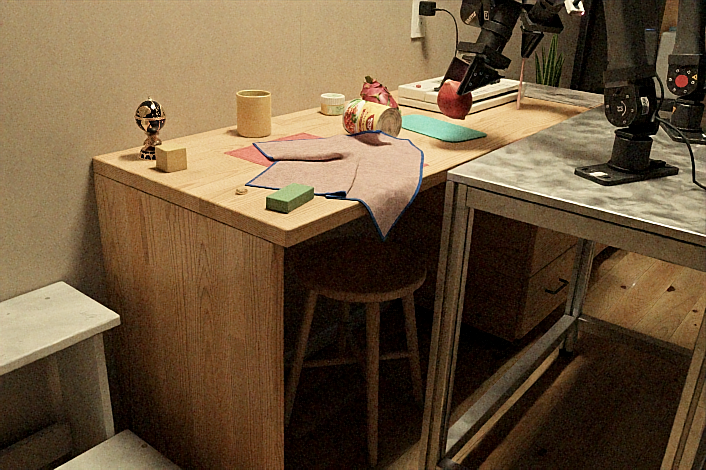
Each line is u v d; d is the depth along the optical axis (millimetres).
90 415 1261
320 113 1641
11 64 1096
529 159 1241
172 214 1140
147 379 1361
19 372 1262
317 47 1648
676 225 964
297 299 1864
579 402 1820
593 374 1945
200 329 1186
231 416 1204
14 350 1053
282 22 1535
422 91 1701
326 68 1694
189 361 1240
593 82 2707
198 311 1174
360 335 2092
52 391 1330
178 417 1326
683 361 1809
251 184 1138
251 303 1073
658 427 1733
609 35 1132
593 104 1867
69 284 1294
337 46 1703
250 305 1076
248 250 1039
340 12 1676
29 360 1052
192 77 1384
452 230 1193
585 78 2628
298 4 1558
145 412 1408
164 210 1152
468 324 2074
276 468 1171
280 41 1547
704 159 1292
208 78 1417
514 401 1814
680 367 1993
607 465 1596
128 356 1384
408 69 1971
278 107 1601
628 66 1113
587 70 2621
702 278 2560
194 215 1102
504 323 1990
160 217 1166
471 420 1514
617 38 1120
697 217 997
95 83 1221
